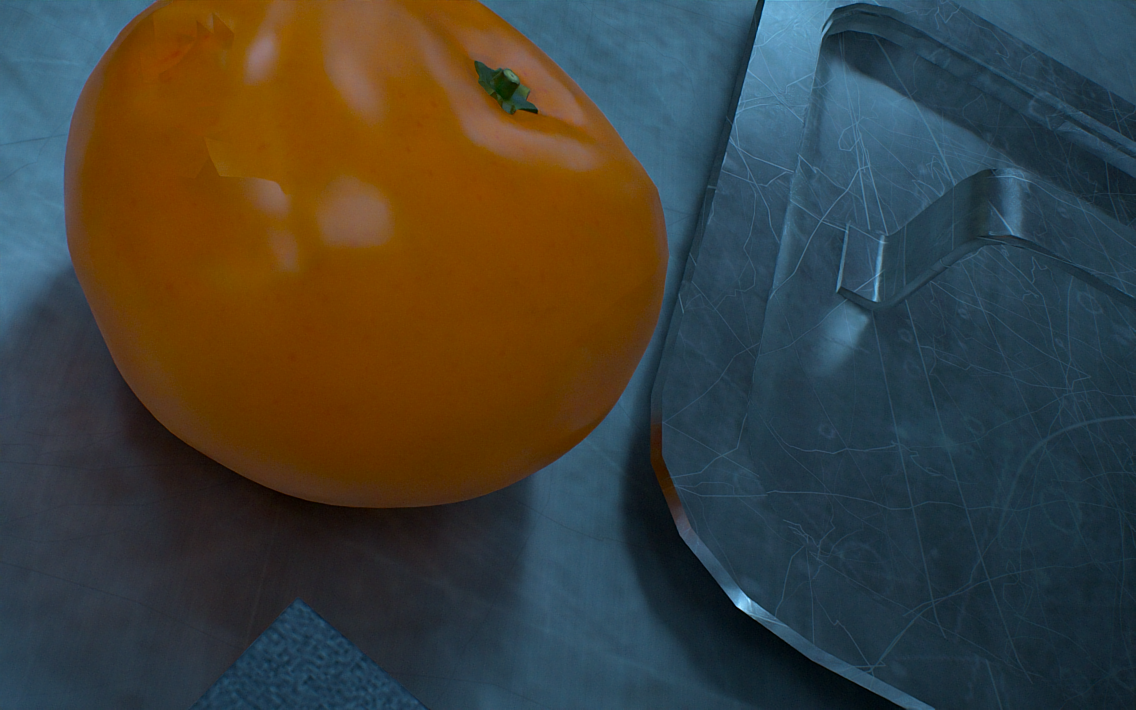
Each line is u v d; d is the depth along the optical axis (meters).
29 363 0.180
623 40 0.276
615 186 0.172
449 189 0.156
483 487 0.172
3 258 0.188
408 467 0.163
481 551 0.190
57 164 0.201
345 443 0.159
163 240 0.154
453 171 0.158
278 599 0.174
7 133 0.201
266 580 0.175
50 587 0.163
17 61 0.210
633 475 0.209
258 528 0.179
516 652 0.183
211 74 0.157
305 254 0.150
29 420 0.175
